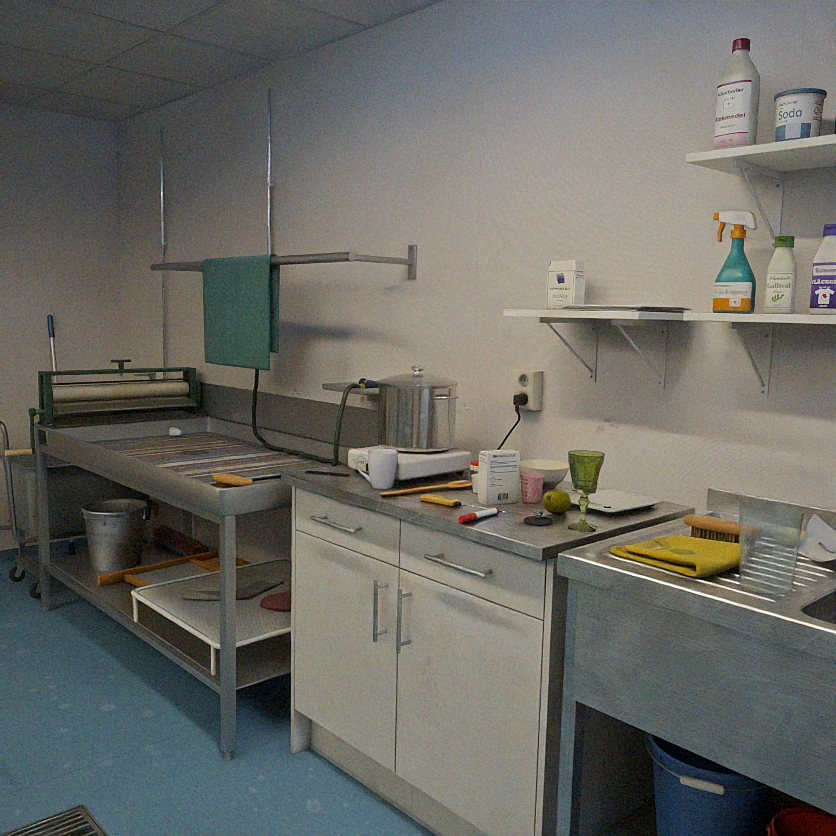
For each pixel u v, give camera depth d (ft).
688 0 6.848
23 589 13.285
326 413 10.904
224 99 12.387
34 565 13.212
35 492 12.561
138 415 12.789
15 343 14.457
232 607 8.219
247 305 10.254
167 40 10.490
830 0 6.037
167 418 12.685
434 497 7.005
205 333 11.127
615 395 7.622
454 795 6.768
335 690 7.922
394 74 9.568
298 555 8.246
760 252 6.538
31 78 12.412
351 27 9.850
